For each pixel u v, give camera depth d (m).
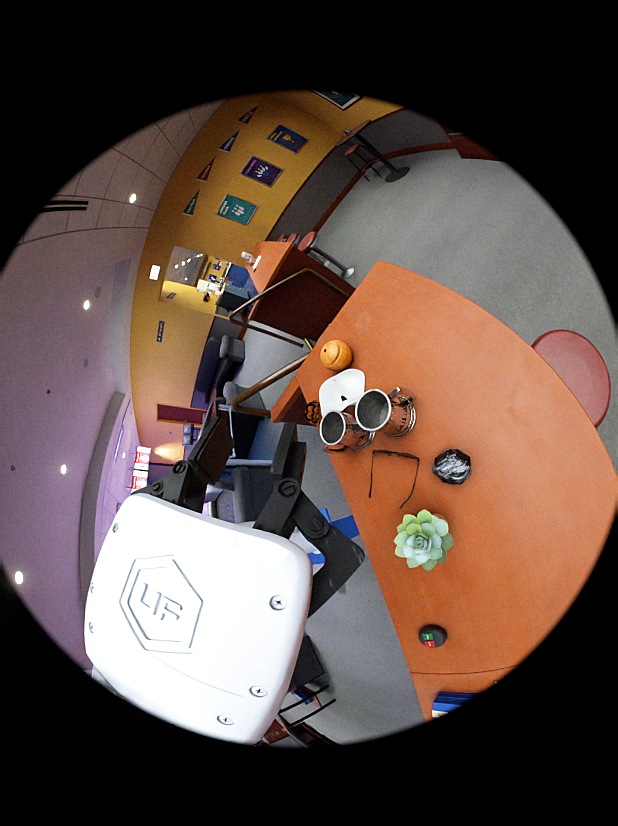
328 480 1.576
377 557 0.405
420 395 0.393
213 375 5.023
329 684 0.798
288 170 1.647
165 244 2.236
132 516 0.060
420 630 0.227
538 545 0.114
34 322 0.600
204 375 4.936
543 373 0.158
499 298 0.715
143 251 2.125
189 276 8.163
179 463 0.101
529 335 0.577
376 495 0.455
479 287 0.830
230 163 1.283
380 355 0.499
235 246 2.824
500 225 0.465
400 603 0.305
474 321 0.277
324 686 0.783
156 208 1.537
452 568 0.245
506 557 0.161
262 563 0.050
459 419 0.311
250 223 2.498
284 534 0.088
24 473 0.661
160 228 1.918
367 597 0.995
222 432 0.127
